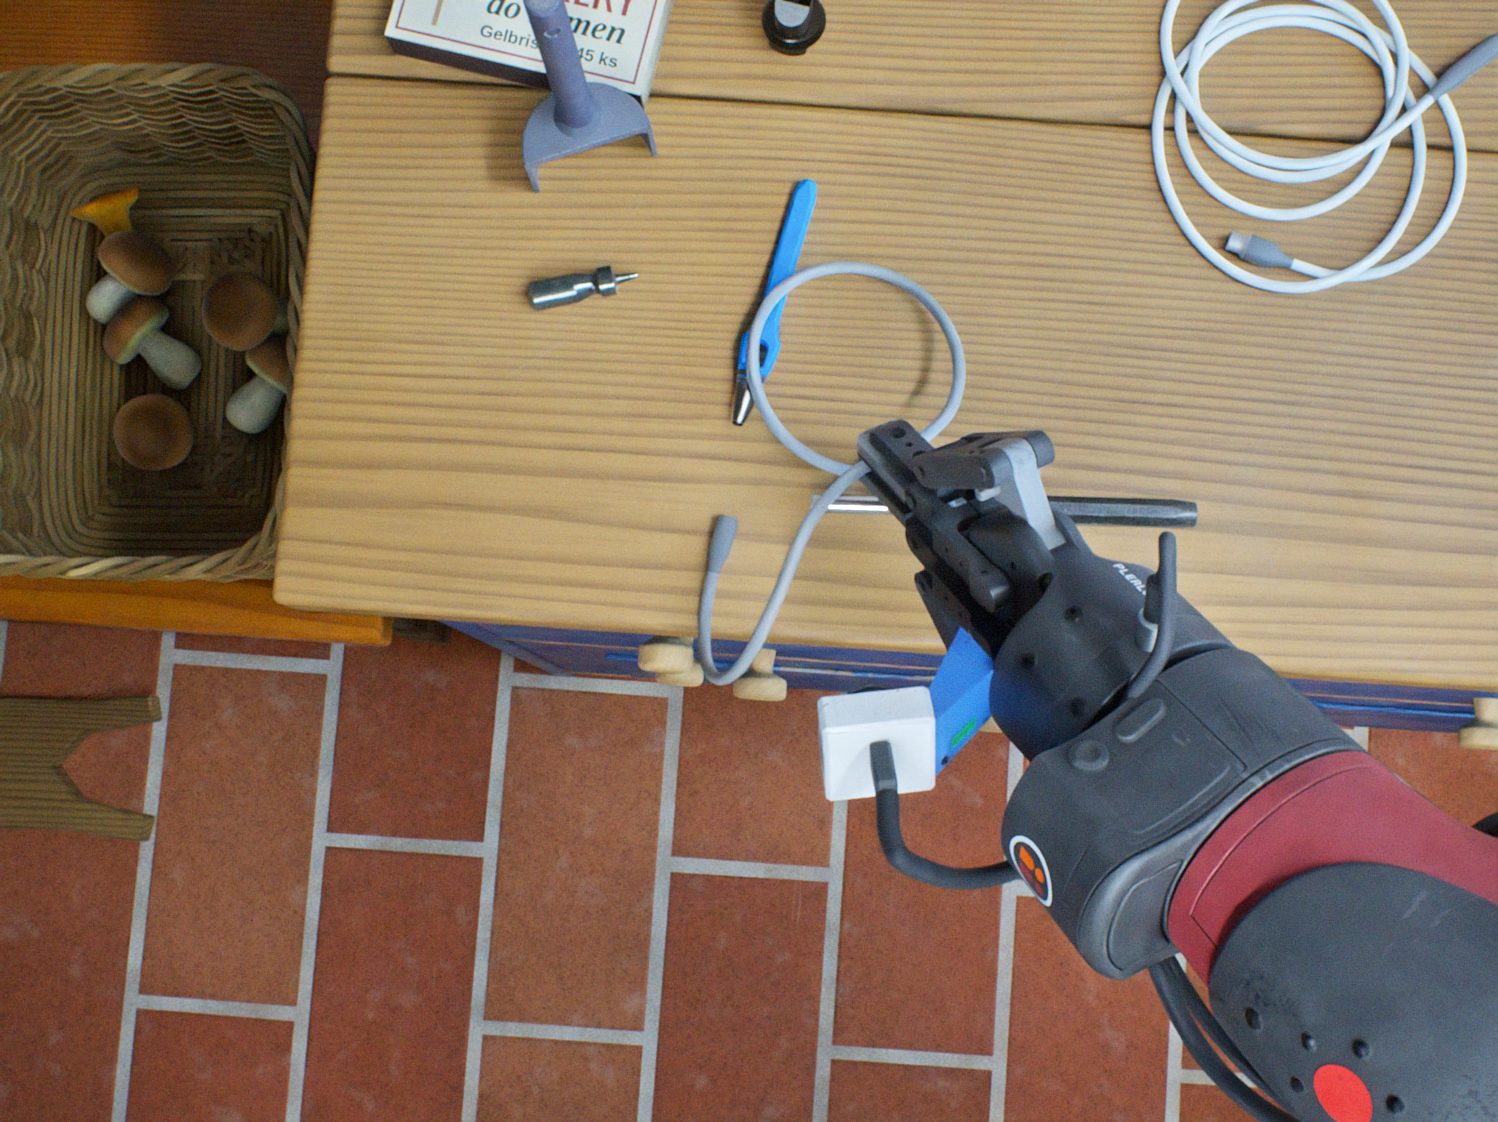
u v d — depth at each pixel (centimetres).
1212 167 78.4
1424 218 78.2
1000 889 159.8
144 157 118.4
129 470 116.9
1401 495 76.8
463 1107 157.7
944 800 160.6
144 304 114.1
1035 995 158.7
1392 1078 47.9
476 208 78.2
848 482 69.7
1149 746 55.3
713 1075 157.9
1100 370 77.4
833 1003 158.7
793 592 76.3
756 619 76.2
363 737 161.3
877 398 77.3
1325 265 77.9
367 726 161.4
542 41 65.8
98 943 159.2
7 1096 157.7
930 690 60.0
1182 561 76.4
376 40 79.1
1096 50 79.0
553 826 160.4
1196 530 76.6
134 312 113.6
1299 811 52.2
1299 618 76.2
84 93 109.4
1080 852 53.9
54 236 118.6
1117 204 78.2
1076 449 77.0
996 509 65.9
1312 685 110.2
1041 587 61.1
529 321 77.6
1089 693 57.6
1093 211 78.2
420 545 76.5
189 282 118.3
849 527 76.6
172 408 111.8
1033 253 78.0
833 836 160.4
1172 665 57.9
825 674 126.0
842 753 59.2
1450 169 78.4
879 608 76.2
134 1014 158.6
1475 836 52.4
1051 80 78.9
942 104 78.8
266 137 114.9
